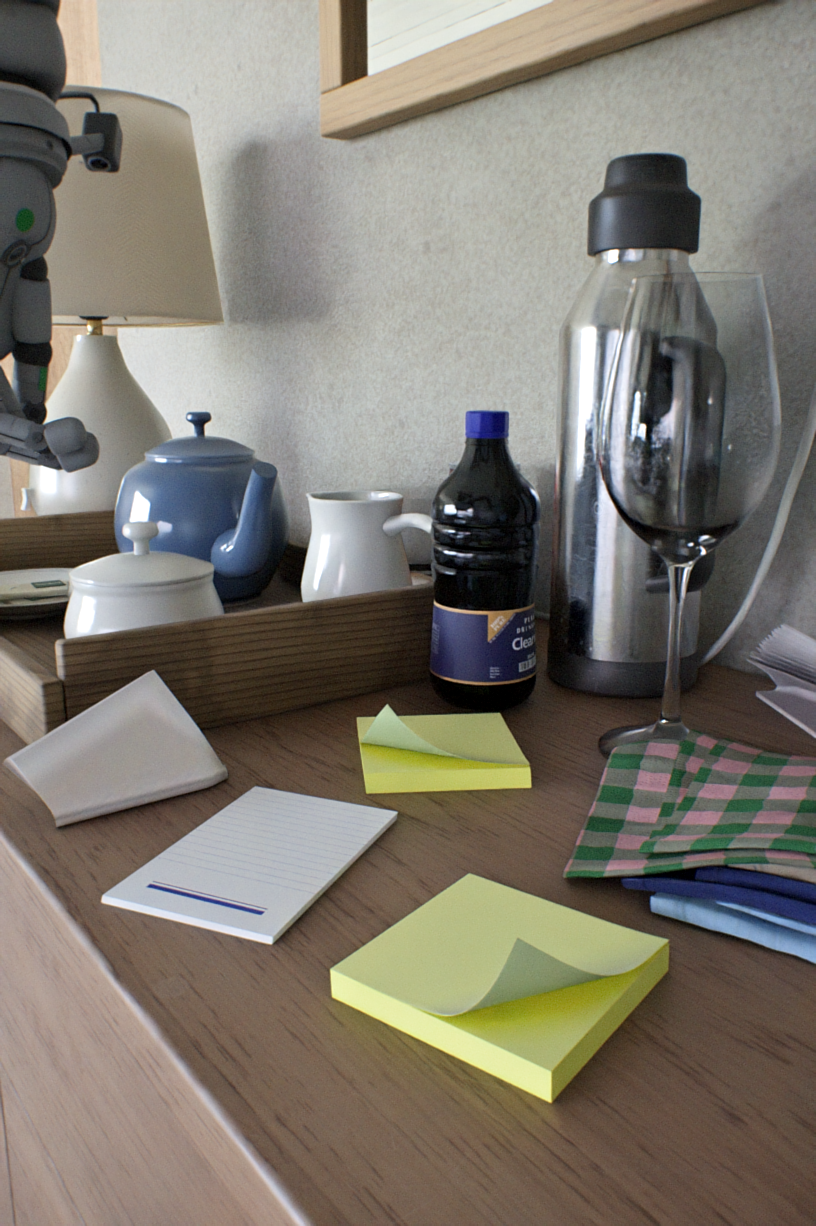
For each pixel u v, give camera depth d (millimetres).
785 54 573
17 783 473
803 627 614
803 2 561
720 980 319
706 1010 304
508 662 559
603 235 557
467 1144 252
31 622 752
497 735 505
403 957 314
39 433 447
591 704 583
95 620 565
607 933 327
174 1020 300
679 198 542
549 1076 264
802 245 581
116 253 909
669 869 362
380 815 430
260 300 1087
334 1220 229
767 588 630
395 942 322
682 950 336
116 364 1022
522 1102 266
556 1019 284
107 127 527
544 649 698
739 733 536
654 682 588
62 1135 456
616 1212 231
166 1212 347
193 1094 274
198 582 581
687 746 482
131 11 1244
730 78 603
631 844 404
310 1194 237
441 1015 286
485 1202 234
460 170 804
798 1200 235
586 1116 261
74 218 895
